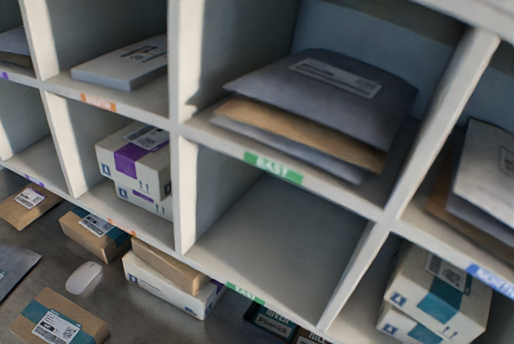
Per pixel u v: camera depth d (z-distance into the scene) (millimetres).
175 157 390
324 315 468
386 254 610
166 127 361
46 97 415
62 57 398
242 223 600
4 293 791
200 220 532
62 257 890
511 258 290
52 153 657
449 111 214
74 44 401
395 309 462
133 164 479
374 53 428
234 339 825
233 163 531
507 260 290
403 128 431
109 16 419
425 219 313
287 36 447
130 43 488
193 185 453
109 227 893
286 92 307
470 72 187
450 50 372
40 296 746
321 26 433
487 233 298
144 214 582
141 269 796
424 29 369
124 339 784
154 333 804
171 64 296
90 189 603
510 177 280
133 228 560
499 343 431
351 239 618
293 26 444
